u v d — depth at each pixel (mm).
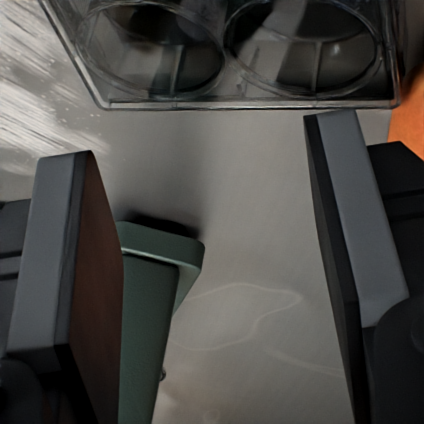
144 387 340
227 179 339
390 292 97
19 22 279
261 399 550
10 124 329
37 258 110
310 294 413
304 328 447
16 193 374
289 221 359
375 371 88
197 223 372
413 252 106
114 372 120
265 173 331
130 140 327
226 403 567
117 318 128
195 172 338
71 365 101
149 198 361
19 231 121
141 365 344
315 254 379
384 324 92
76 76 299
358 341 100
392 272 99
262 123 305
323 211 109
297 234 367
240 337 470
